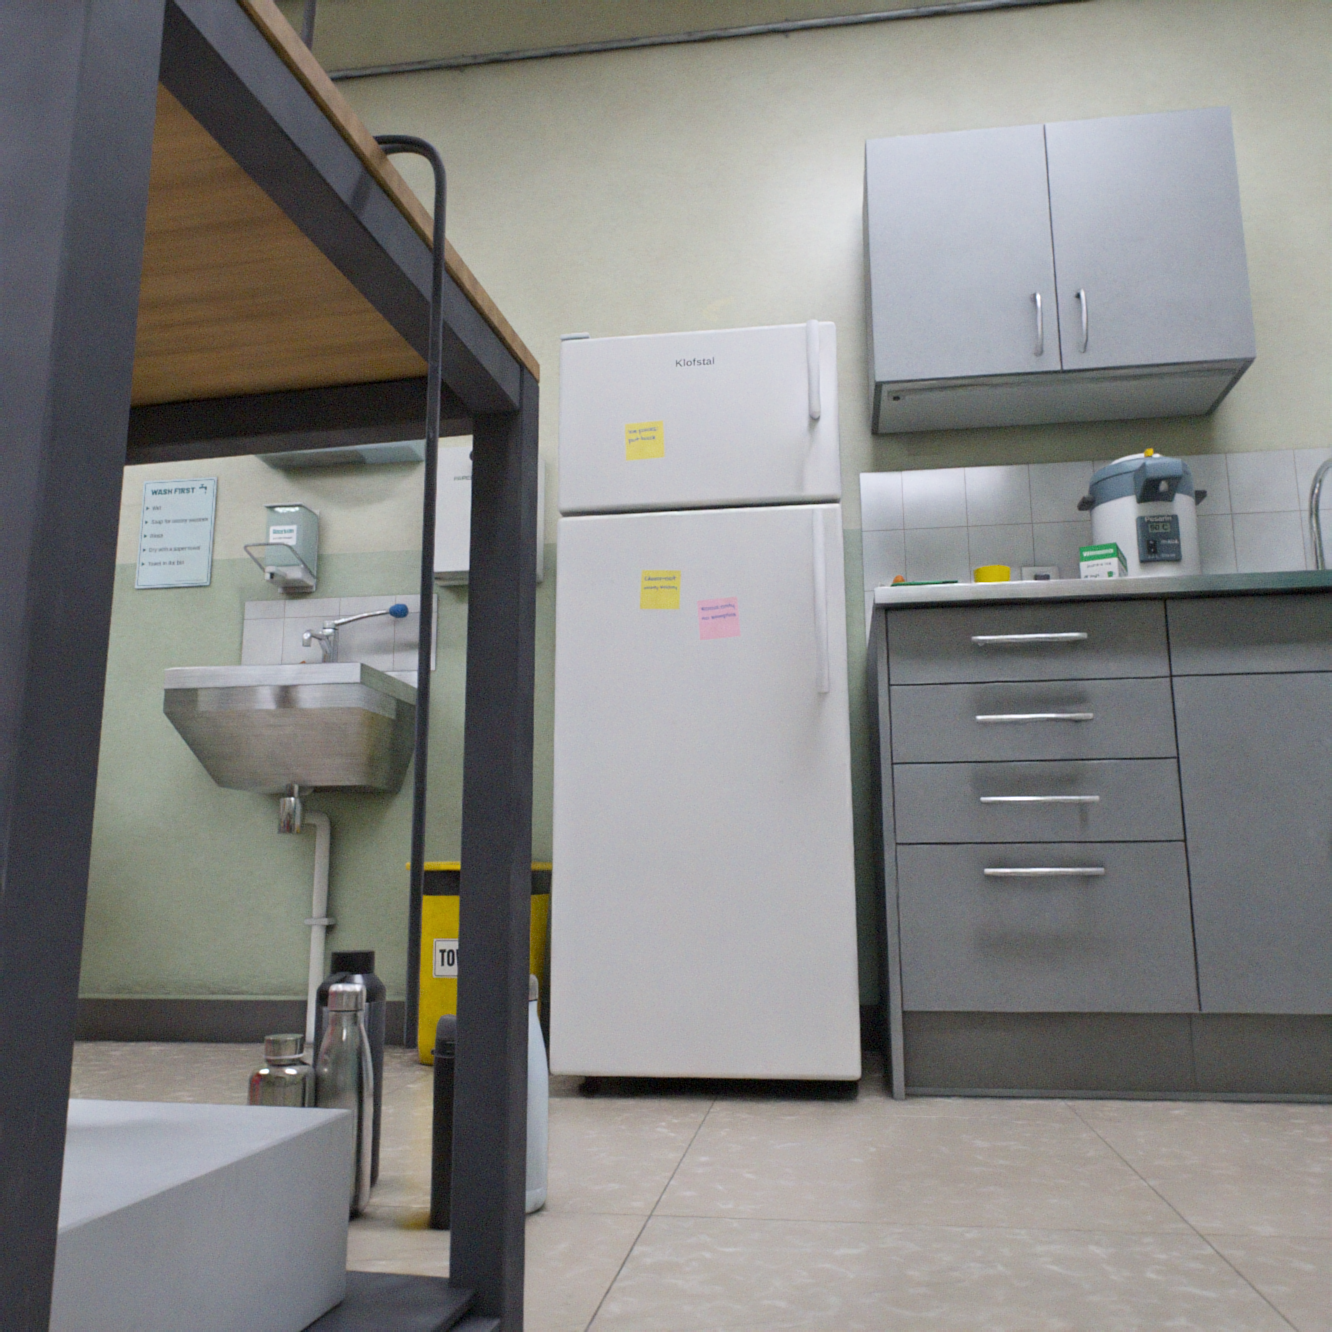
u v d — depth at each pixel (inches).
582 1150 63.79
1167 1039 78.20
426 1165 60.63
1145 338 95.95
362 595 114.60
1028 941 78.18
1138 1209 51.78
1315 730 78.06
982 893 79.17
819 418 85.04
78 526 13.21
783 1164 60.35
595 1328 38.35
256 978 108.96
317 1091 51.50
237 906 110.53
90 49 13.77
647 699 82.99
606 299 116.75
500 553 28.44
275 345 28.20
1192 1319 38.84
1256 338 106.66
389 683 103.36
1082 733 80.18
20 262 13.28
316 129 19.29
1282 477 103.82
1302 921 76.00
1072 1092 78.35
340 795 111.10
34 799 12.37
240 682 98.39
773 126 117.66
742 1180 57.17
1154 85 112.63
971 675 81.99
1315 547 99.37
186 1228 19.49
